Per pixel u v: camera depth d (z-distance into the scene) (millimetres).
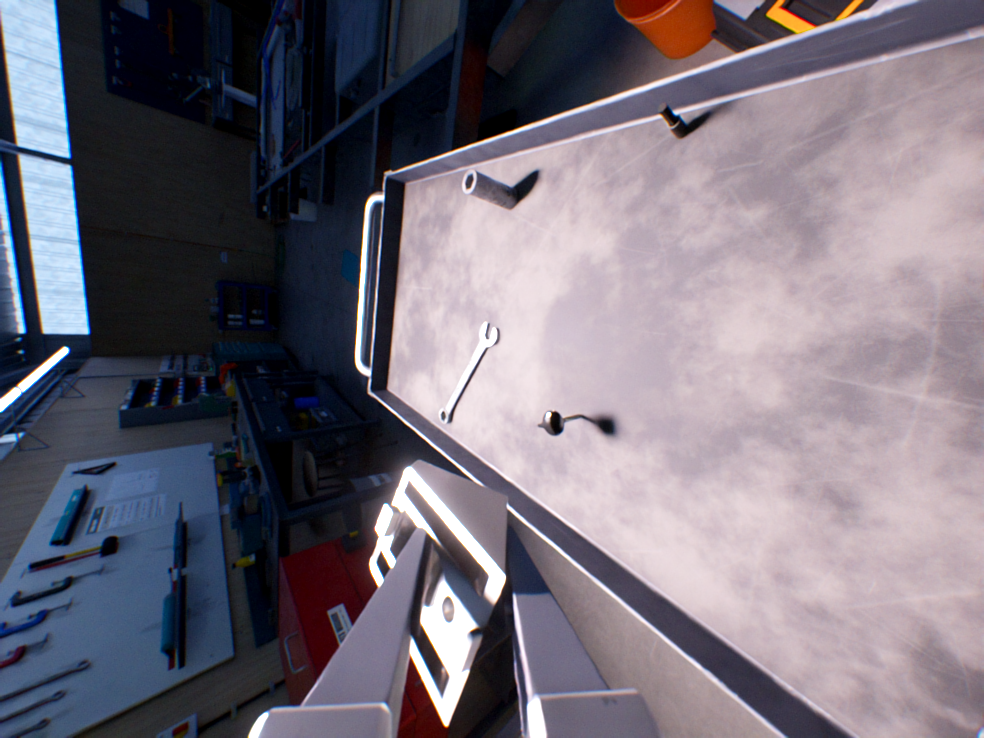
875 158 218
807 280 245
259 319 6388
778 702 250
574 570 1417
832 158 233
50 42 4292
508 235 475
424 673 89
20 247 4548
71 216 4772
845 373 232
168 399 4085
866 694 228
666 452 324
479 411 537
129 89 4648
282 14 2738
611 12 1214
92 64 4398
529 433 457
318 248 4128
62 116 4516
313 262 4319
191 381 4423
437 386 628
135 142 4818
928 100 201
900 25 193
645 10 1028
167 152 5051
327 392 3399
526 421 461
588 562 359
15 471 2562
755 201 266
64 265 4844
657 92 287
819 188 238
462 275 559
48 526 2105
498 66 1102
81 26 4265
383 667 60
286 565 1479
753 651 276
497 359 501
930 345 204
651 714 53
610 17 1218
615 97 305
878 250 219
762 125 261
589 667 61
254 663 1604
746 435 276
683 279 307
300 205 3965
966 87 191
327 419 3137
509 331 480
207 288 5770
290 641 1382
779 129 254
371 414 3027
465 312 556
